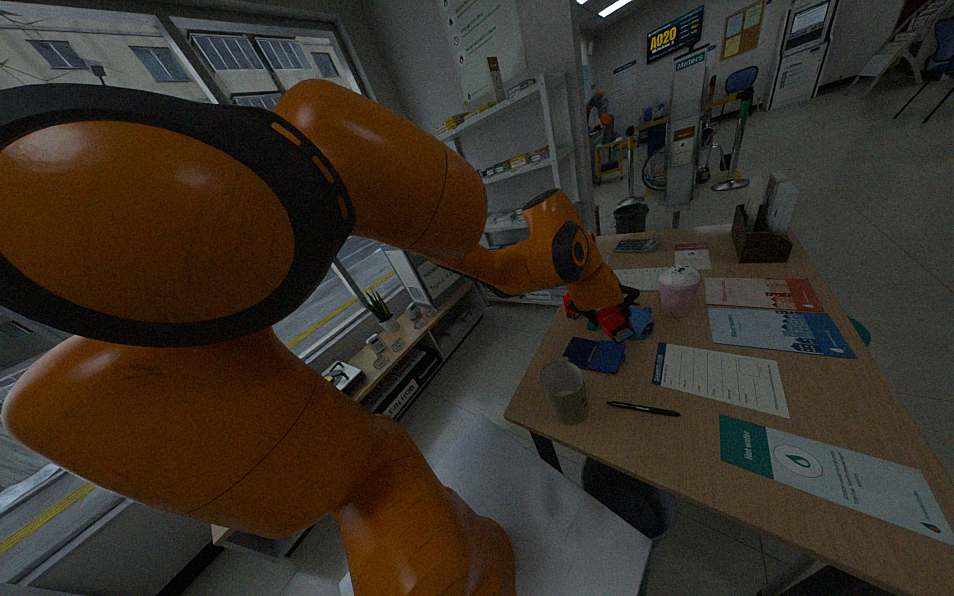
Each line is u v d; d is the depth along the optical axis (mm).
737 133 2596
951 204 1596
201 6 1232
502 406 1506
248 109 110
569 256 357
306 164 118
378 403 1593
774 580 649
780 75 4689
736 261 820
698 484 420
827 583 427
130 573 1131
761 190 775
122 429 118
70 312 74
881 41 4290
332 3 1614
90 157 69
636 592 372
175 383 129
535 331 1960
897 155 2236
